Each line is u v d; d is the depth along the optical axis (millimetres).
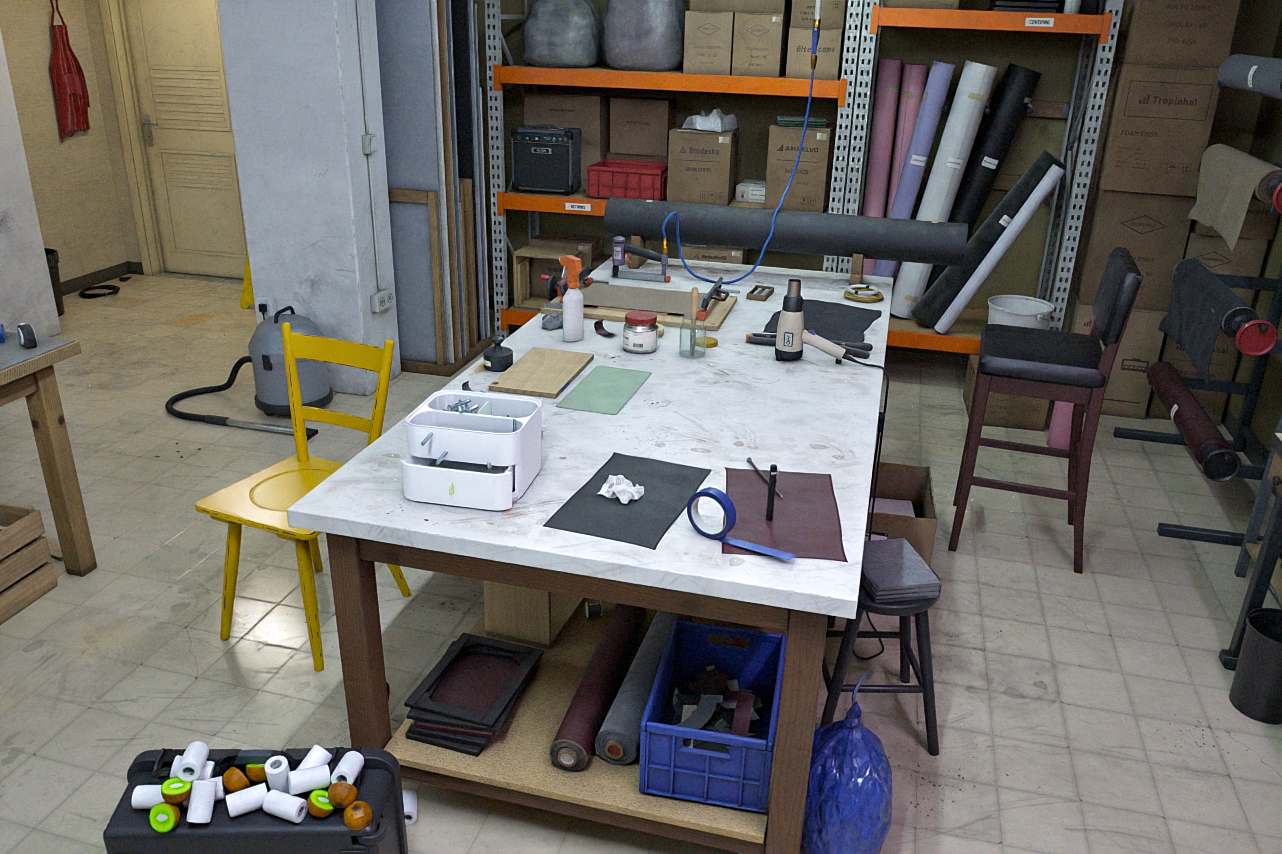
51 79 6045
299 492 2907
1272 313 4222
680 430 2418
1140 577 3442
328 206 4509
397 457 2236
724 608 1884
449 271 4970
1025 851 2292
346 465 2190
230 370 5141
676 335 3118
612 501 2061
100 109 6453
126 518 3656
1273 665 2657
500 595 2634
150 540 3512
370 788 1992
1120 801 2445
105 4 6155
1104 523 3808
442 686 2421
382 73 4635
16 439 4280
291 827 1896
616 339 3066
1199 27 4154
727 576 1801
